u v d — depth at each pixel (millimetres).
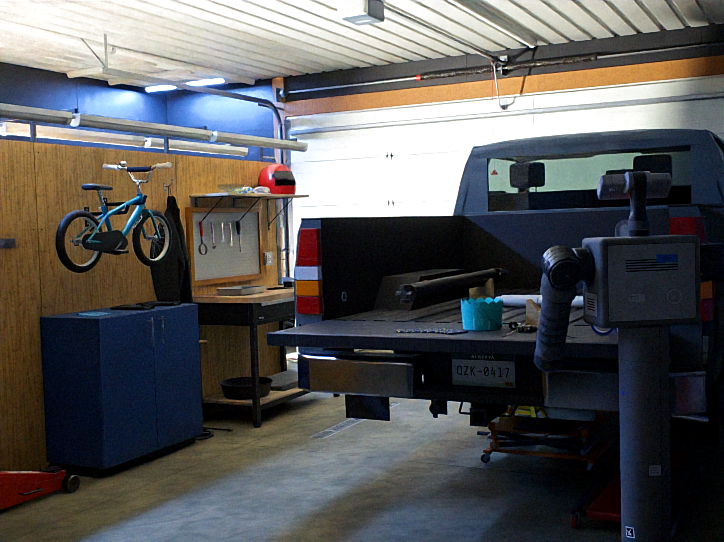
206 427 6134
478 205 6237
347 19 6547
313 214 10712
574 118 9227
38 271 5098
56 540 3989
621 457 2785
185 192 6289
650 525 2723
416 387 4169
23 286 5001
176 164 6203
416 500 4401
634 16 8196
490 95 9674
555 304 2794
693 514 4060
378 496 4486
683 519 3998
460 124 9798
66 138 5692
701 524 3926
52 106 9974
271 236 7273
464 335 3672
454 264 6069
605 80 9111
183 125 11626
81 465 5021
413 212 10116
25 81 9635
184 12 7502
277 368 7340
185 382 5564
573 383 3799
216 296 6230
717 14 8219
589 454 5149
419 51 9550
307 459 5243
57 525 4195
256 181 7084
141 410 5201
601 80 9129
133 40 8533
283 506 4374
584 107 9125
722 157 5570
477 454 5231
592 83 9172
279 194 6753
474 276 5124
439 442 5546
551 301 2785
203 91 9503
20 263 4984
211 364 6544
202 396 6366
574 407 3804
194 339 5647
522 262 6034
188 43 8760
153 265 5578
